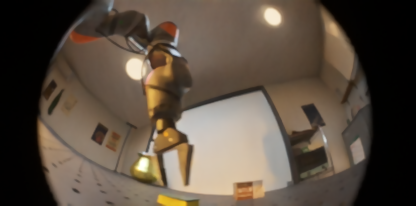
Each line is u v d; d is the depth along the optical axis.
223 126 0.947
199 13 0.706
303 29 0.472
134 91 1.740
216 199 0.345
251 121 0.841
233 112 0.986
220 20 0.776
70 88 0.794
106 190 0.096
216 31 0.911
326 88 0.793
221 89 1.701
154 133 1.414
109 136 2.103
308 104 0.934
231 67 1.339
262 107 0.862
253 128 0.797
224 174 0.697
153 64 0.308
